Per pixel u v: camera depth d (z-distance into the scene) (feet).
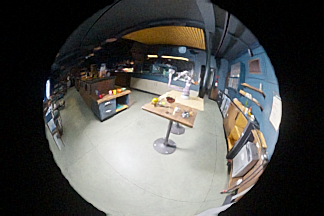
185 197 1.822
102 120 5.589
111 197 1.057
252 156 1.191
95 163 2.506
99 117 5.335
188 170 3.380
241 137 3.044
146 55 19.414
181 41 9.319
